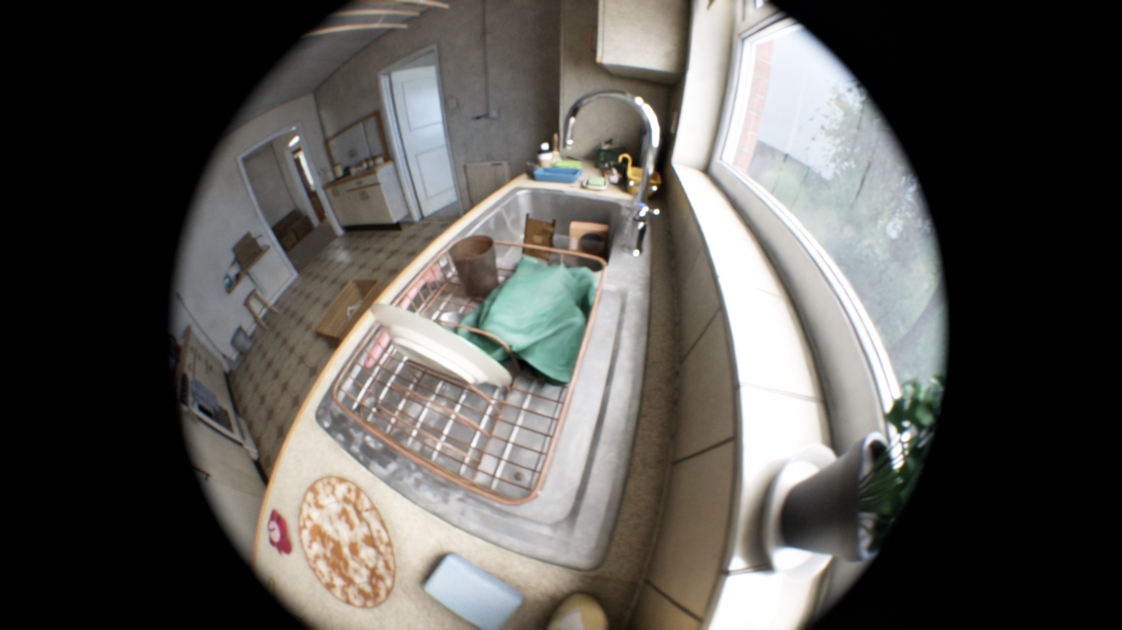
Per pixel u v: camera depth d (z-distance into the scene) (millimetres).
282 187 2331
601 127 1002
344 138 1673
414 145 1995
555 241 871
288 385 1170
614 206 745
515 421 303
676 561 139
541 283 403
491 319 315
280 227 2538
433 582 142
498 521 219
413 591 143
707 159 616
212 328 817
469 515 220
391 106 1458
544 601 157
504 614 127
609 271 488
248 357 1269
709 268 291
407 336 195
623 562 187
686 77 417
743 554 84
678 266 465
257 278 1470
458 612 121
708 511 140
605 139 1051
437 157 2338
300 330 1532
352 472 230
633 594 158
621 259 516
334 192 2078
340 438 255
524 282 390
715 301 257
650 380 338
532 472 264
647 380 338
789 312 222
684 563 127
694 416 240
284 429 946
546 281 409
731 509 117
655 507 228
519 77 1193
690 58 357
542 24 786
